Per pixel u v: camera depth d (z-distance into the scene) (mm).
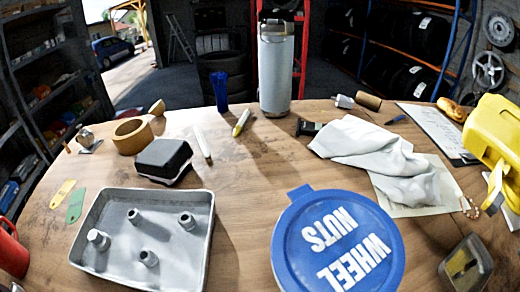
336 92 2844
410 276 170
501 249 134
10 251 106
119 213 256
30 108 799
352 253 135
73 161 361
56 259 171
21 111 767
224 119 474
